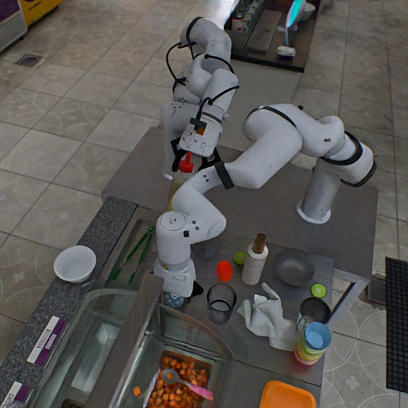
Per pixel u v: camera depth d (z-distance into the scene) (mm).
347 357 1890
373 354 1902
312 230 1346
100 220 1245
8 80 3376
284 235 1326
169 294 990
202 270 1142
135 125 3022
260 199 1432
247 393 924
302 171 1541
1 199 2466
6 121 2992
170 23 4225
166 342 991
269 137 838
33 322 1012
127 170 1505
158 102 3238
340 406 1737
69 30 4040
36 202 2463
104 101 3214
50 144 2833
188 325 1030
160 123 3054
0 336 1884
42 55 3679
